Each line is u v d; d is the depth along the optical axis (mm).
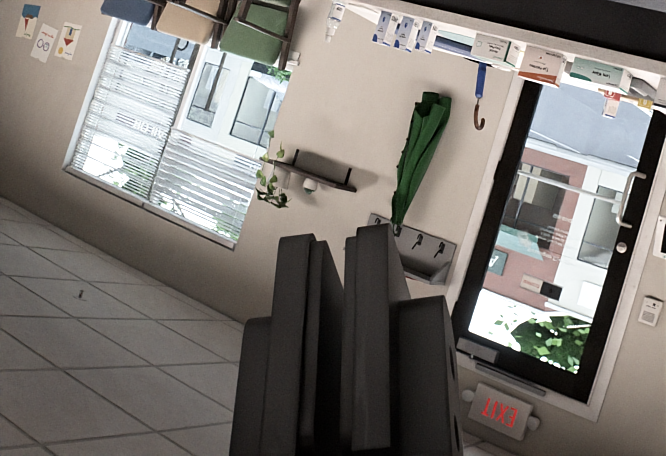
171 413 3891
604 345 4855
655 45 1993
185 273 6228
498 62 2175
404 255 5510
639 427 4650
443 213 5490
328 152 5967
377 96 5913
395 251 152
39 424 3282
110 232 6631
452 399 135
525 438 4902
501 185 5373
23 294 4851
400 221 5467
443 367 134
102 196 6758
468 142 5541
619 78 2003
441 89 5719
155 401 3969
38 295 4950
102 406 3691
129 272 6254
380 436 118
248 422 132
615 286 4916
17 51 7627
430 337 139
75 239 6676
